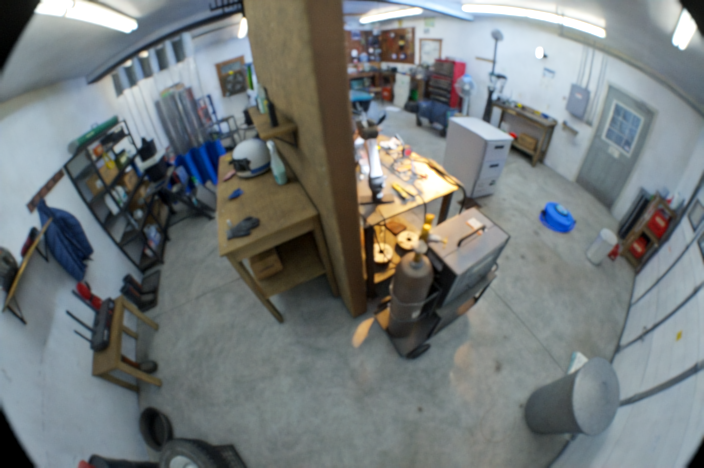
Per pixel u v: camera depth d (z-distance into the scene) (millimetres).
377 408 1206
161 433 864
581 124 2294
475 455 880
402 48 5076
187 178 2575
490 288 1752
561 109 2518
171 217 2798
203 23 1544
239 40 3867
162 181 2032
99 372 681
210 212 2758
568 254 1894
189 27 1437
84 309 855
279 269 1514
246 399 1226
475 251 987
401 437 1054
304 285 1904
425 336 1410
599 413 459
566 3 728
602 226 2146
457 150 2522
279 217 1149
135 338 1412
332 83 563
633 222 1638
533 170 3160
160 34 1201
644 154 1354
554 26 1599
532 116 2758
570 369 1086
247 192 1352
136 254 2000
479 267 1039
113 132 1360
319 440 1057
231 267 2070
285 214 1163
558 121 2682
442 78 4155
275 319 1686
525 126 3402
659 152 1055
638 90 971
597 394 533
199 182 2837
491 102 3054
